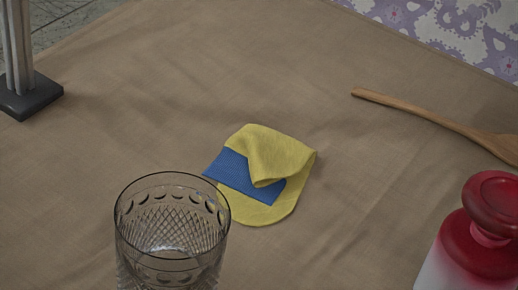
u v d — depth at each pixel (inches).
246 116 32.00
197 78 33.44
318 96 33.55
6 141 29.25
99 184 28.23
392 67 35.79
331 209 28.72
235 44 35.61
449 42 36.79
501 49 35.43
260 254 26.75
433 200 29.72
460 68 36.39
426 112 32.74
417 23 37.26
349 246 27.51
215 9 37.52
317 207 28.71
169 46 34.88
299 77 34.37
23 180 27.92
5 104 30.06
